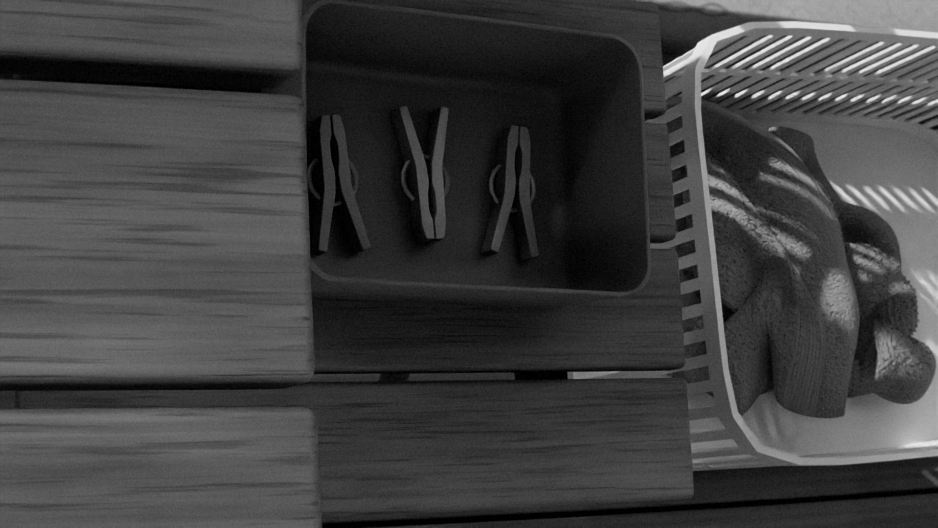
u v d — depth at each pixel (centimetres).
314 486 31.0
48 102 30.0
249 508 30.4
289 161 31.8
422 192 69.6
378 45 68.3
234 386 31.3
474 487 70.0
